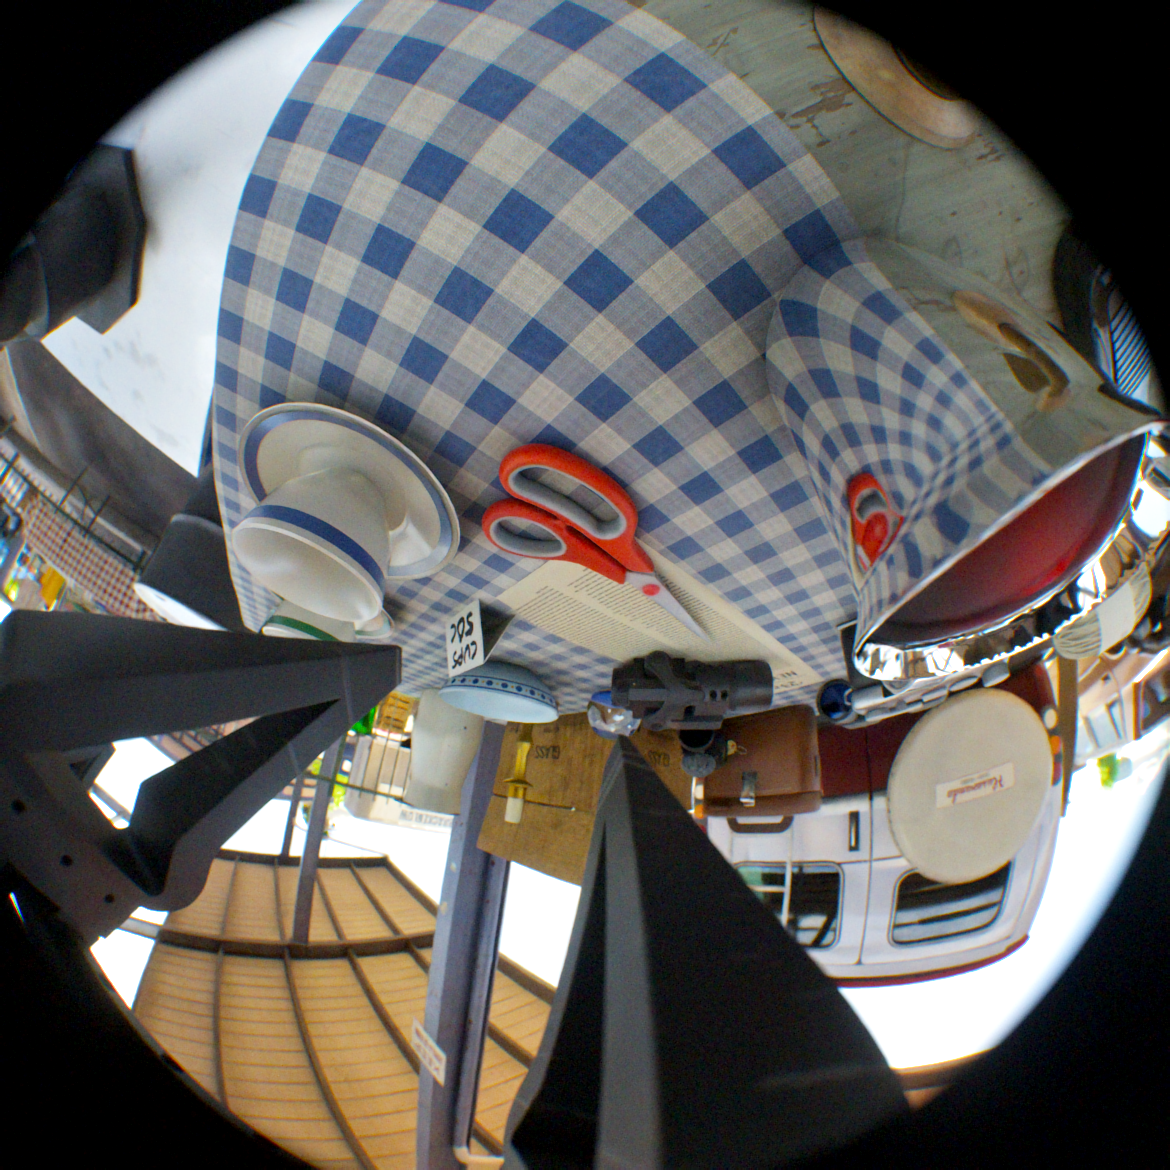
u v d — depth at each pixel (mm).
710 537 187
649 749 521
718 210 64
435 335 112
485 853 1403
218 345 104
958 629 71
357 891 6256
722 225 68
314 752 58
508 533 204
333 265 85
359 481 166
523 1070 1644
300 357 117
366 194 64
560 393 130
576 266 88
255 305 92
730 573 211
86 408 749
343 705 63
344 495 147
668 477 158
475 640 274
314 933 3885
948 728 775
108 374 163
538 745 604
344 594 194
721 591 229
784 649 293
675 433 138
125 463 1141
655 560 211
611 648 328
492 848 536
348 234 75
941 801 677
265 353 112
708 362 109
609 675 393
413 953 3991
